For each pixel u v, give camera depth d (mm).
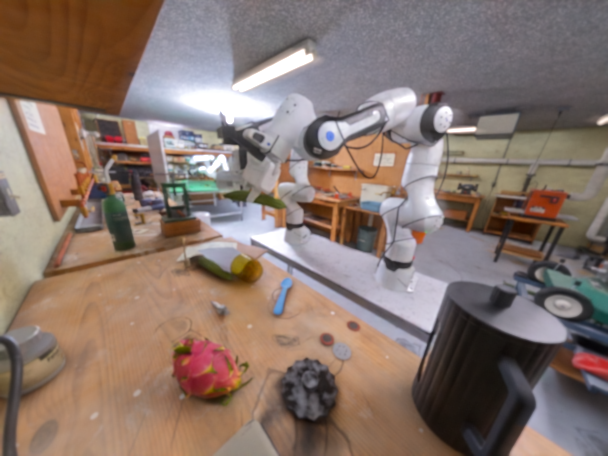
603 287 1081
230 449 153
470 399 238
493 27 1186
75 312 466
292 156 1148
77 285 561
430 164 683
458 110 2817
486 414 234
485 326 214
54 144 1179
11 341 179
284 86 2271
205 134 6082
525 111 2701
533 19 1108
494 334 210
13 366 170
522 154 3899
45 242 739
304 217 3555
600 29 1152
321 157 489
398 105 566
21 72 280
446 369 257
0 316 411
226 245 842
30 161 804
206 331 433
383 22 1194
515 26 1168
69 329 420
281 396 319
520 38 1268
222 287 586
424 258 2905
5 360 286
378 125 526
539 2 997
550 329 208
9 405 161
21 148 748
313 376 330
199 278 624
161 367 354
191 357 285
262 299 544
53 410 287
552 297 1073
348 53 1542
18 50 219
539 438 283
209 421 284
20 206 621
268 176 472
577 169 3472
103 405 296
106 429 270
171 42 1513
